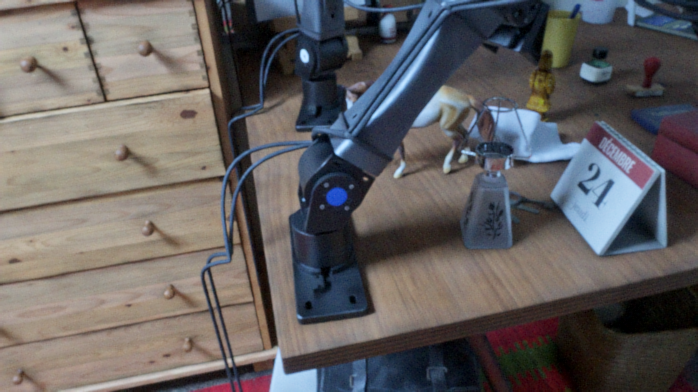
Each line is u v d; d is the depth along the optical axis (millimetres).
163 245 1102
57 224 1022
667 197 703
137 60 896
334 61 910
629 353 1119
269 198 751
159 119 946
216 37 1130
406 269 612
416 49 466
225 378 1390
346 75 1132
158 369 1301
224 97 1048
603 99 970
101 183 987
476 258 622
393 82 477
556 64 1102
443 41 475
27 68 827
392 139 520
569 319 1291
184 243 1110
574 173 673
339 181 528
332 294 570
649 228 639
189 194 1051
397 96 498
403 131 518
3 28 819
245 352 1334
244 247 1160
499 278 592
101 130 933
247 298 1235
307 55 894
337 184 530
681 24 1280
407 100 500
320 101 953
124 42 876
